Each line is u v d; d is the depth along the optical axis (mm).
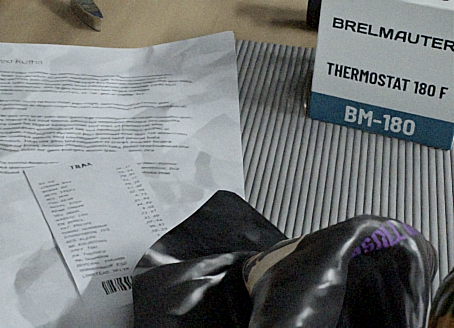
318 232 387
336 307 375
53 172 554
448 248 518
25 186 543
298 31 731
